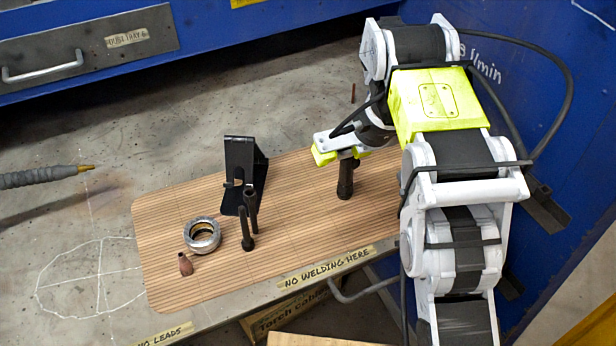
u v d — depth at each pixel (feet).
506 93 2.674
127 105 3.236
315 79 3.390
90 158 2.904
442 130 1.274
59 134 3.054
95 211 2.628
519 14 2.409
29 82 2.500
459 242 1.207
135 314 2.215
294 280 2.316
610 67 2.049
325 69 3.468
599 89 2.132
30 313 2.229
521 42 1.546
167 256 2.408
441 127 1.274
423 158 1.183
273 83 3.369
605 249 5.837
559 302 5.382
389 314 5.325
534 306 3.110
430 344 1.283
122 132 3.056
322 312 5.356
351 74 3.422
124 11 2.465
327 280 2.338
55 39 2.404
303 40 3.729
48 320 2.204
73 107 3.233
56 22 2.360
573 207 2.477
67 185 2.760
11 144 3.001
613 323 5.205
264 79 3.402
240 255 2.404
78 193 2.718
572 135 2.350
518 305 3.197
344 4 3.027
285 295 2.273
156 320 2.194
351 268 2.377
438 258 1.222
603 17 2.005
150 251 2.430
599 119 2.182
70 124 3.117
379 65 1.494
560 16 2.194
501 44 2.588
